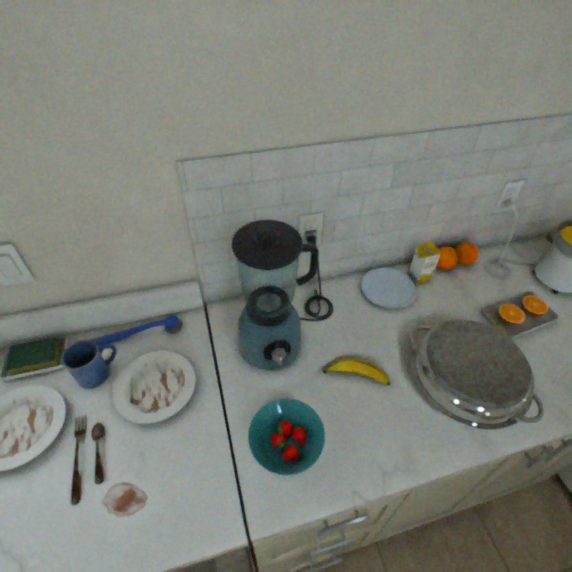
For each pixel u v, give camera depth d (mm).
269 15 709
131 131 780
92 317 1065
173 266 1050
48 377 996
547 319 1165
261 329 934
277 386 996
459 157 1064
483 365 942
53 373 1004
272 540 956
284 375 1018
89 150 783
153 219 933
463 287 1250
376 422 938
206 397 970
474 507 1654
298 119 862
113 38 668
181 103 770
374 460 877
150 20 665
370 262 1265
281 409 919
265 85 792
